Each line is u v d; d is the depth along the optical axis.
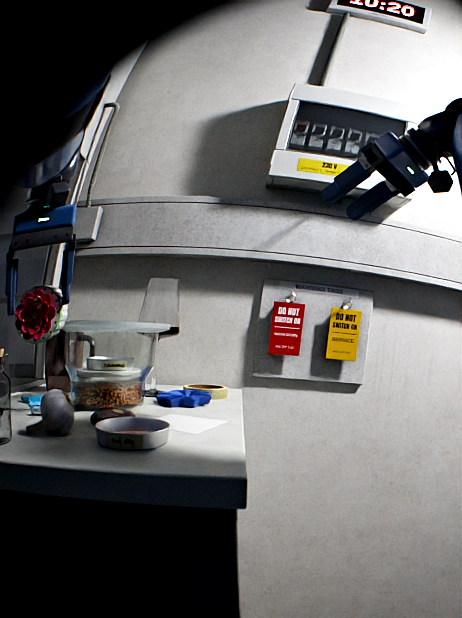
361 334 1.068
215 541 0.386
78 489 0.297
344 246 0.971
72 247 0.371
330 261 0.968
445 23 0.909
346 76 0.881
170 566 0.373
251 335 0.983
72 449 0.337
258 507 1.076
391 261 1.019
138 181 0.773
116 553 0.348
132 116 0.699
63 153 0.171
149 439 0.383
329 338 1.020
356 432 1.130
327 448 1.111
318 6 0.761
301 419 1.071
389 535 1.229
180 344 0.923
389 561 1.248
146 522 0.356
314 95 0.794
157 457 0.366
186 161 0.808
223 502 0.351
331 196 0.518
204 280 0.910
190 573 0.382
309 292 0.999
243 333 0.975
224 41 0.713
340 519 1.165
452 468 1.255
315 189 0.919
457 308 1.157
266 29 0.743
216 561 0.390
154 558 0.365
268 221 0.892
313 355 1.037
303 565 1.154
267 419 1.040
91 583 0.341
